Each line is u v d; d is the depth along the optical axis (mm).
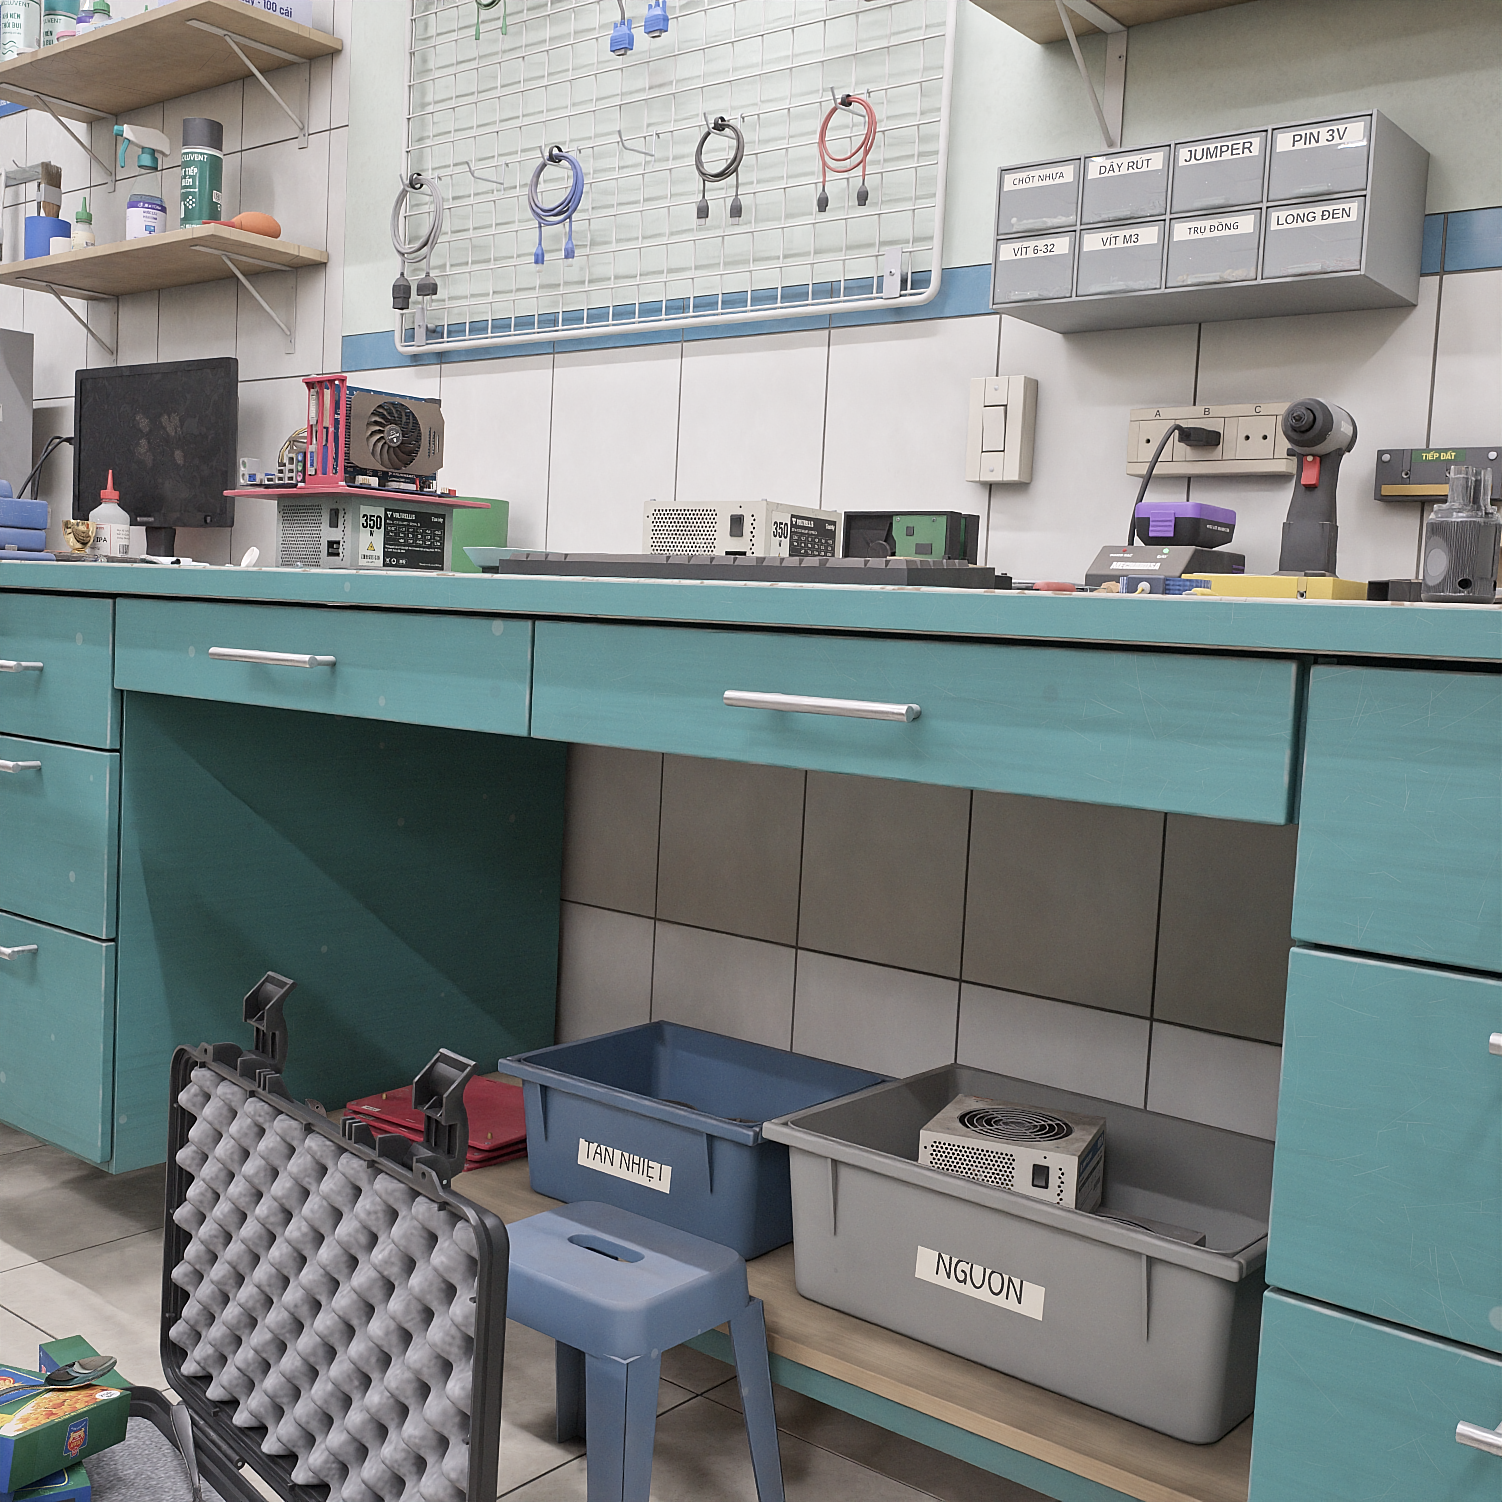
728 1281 1429
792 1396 1756
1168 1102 1835
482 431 2510
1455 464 1601
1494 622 903
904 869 2048
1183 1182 1648
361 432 1829
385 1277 1140
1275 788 996
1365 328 1679
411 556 1888
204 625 1700
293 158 2786
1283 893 1747
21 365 3166
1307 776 984
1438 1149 942
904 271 2025
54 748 1895
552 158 2300
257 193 2852
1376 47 1665
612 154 2326
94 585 1807
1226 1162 1621
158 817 1877
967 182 1966
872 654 1179
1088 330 1864
